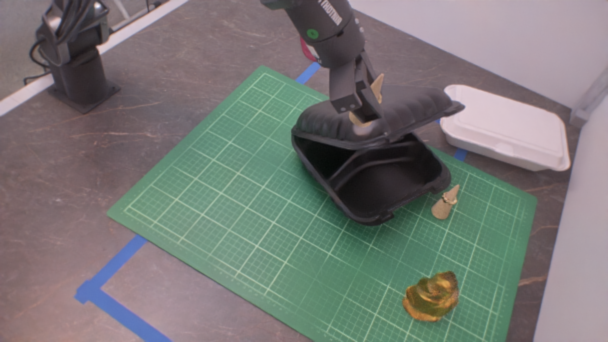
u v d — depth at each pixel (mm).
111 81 862
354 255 709
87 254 647
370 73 532
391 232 747
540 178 883
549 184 876
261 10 1094
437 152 880
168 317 610
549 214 828
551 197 856
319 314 641
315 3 418
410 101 680
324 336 623
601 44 927
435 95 696
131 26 986
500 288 712
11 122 772
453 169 858
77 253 646
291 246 702
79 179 722
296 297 652
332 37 446
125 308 608
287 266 680
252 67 958
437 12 1058
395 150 834
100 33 753
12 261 624
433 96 694
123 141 783
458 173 853
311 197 766
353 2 1152
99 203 701
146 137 796
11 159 726
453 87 947
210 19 1040
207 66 938
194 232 691
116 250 657
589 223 701
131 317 602
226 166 780
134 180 737
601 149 819
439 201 769
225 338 604
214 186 750
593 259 626
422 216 777
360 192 788
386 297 673
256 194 753
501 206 819
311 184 784
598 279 585
